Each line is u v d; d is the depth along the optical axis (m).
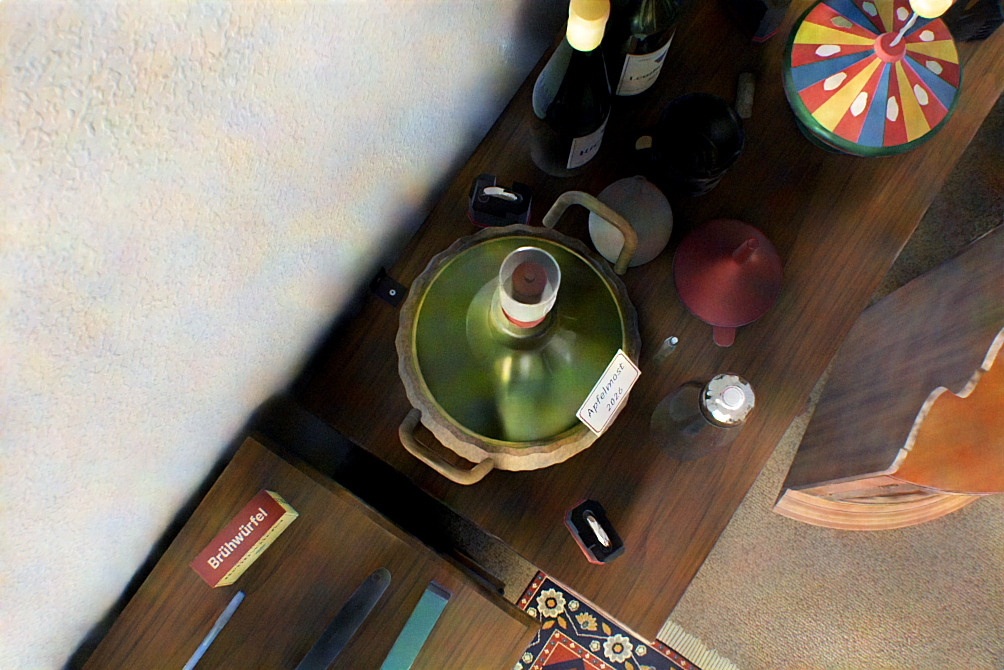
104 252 0.633
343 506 1.098
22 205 0.528
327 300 1.136
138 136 0.588
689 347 1.214
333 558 1.090
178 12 0.550
